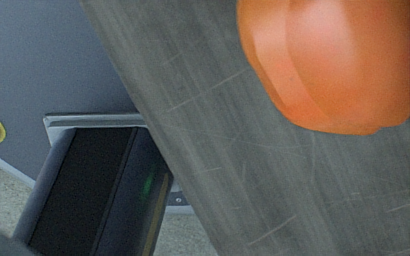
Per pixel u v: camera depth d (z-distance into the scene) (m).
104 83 1.103
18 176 1.233
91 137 1.110
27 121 1.163
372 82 0.305
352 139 0.416
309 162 0.429
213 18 0.386
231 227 0.466
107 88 1.107
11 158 1.210
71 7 1.039
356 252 0.463
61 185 1.041
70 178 1.049
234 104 0.414
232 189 0.448
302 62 0.310
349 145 0.419
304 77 0.315
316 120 0.329
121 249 0.953
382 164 0.423
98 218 0.985
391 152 0.417
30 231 0.981
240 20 0.319
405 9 0.300
